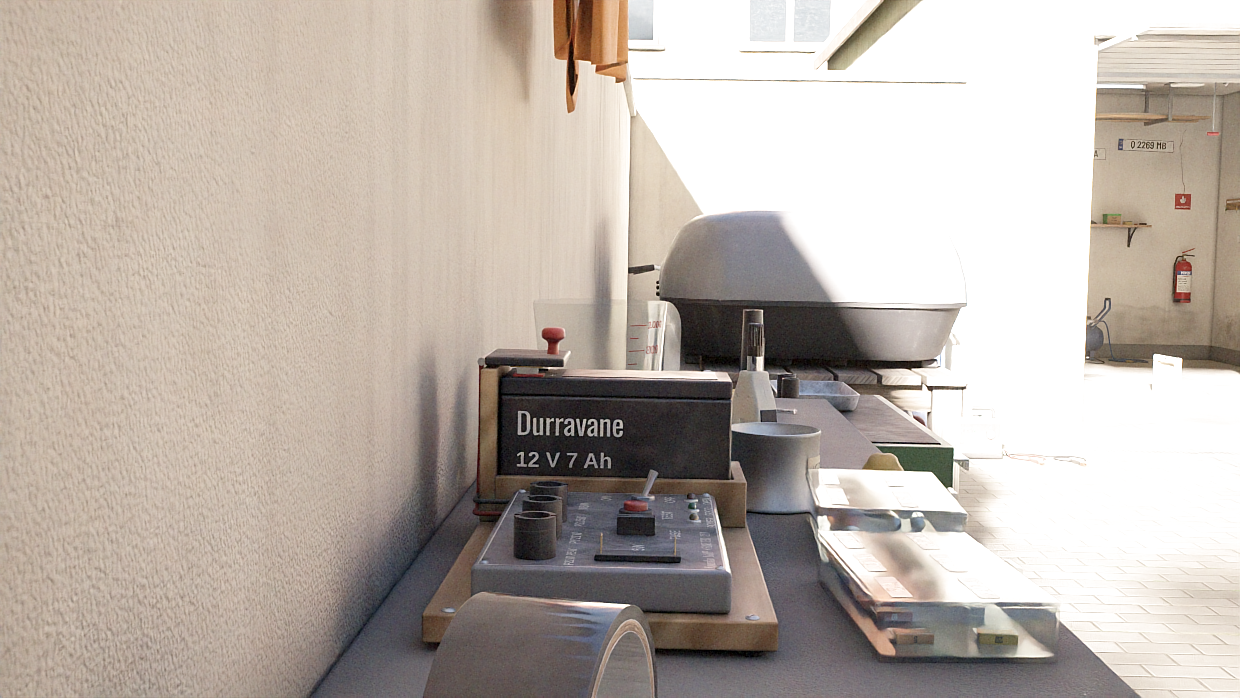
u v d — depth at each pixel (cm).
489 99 124.8
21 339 33.5
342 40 66.7
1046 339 735.1
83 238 37.0
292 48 57.7
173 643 44.7
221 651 49.7
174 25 43.7
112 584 39.5
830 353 342.7
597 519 80.9
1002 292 733.9
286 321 57.6
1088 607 408.2
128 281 40.3
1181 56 752.4
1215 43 700.1
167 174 43.3
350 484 70.4
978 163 729.2
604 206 399.5
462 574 76.3
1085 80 724.1
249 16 51.6
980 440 687.1
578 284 273.5
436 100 95.2
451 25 101.3
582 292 288.9
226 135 49.1
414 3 86.0
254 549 53.6
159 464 43.1
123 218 39.8
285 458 57.8
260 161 53.4
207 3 46.8
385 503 79.7
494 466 90.2
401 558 85.2
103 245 38.4
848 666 67.1
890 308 337.2
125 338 40.1
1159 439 769.5
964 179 730.0
